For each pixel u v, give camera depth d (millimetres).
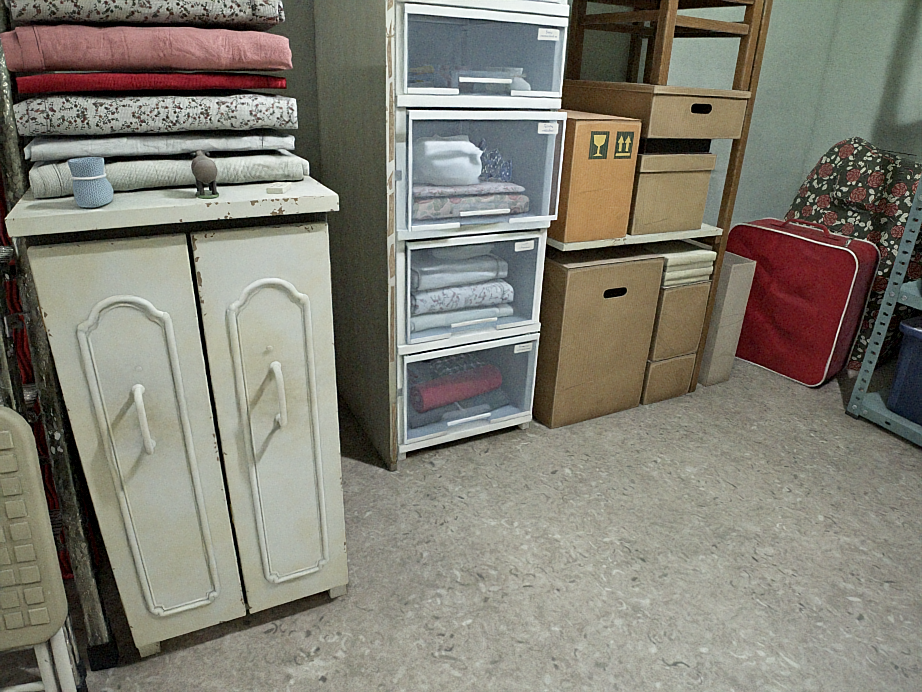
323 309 938
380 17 1188
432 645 1118
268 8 831
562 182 1543
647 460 1692
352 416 1845
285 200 835
